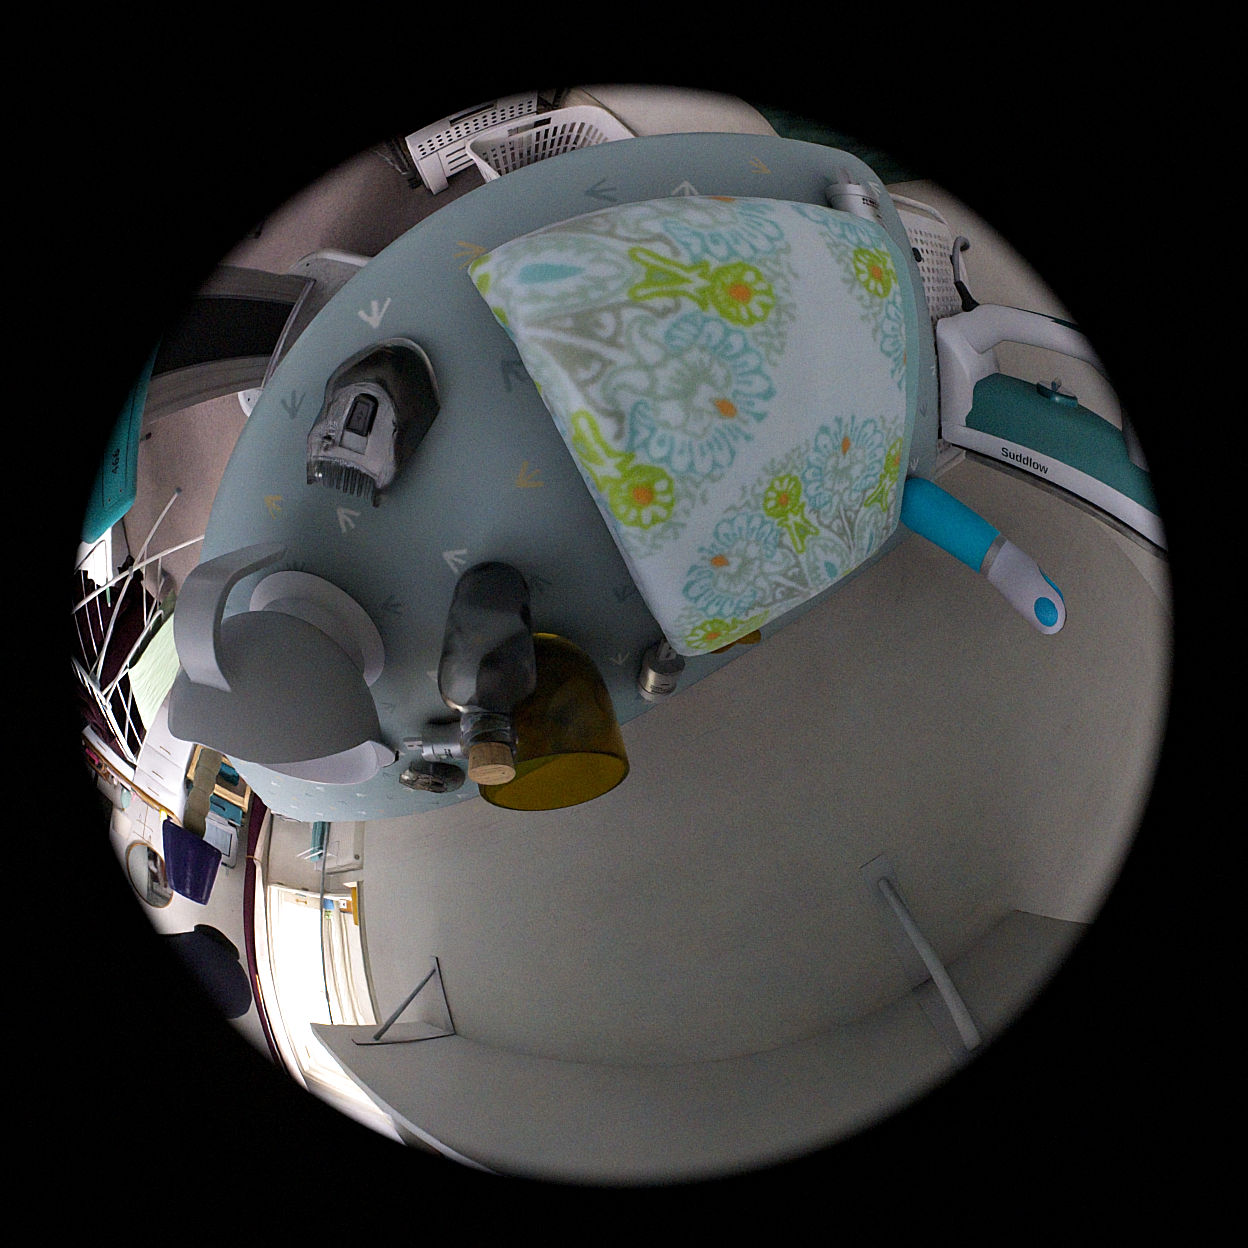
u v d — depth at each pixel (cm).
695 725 28.9
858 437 10.6
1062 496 6.6
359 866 93.3
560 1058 12.5
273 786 21.5
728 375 8.0
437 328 6.9
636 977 17.3
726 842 21.6
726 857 20.9
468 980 21.4
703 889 20.2
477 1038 15.3
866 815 17.2
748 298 5.8
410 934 28.3
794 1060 6.0
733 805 23.1
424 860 35.4
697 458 9.8
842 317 6.1
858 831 16.9
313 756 7.4
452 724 21.0
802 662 26.6
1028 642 13.5
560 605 17.7
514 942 23.2
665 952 18.0
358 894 37.3
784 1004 11.1
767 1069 6.2
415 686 18.5
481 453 11.1
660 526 11.2
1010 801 9.9
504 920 25.3
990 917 6.0
